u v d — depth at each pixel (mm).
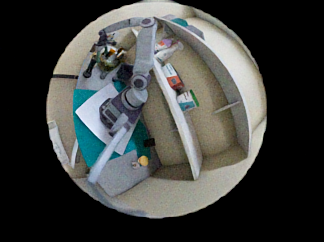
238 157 242
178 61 705
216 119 543
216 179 219
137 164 511
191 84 653
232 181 104
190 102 460
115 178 353
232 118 462
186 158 650
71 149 571
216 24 304
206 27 456
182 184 335
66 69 578
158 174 586
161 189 340
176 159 698
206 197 121
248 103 357
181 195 225
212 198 87
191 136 474
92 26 263
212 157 492
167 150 751
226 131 486
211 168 358
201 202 100
